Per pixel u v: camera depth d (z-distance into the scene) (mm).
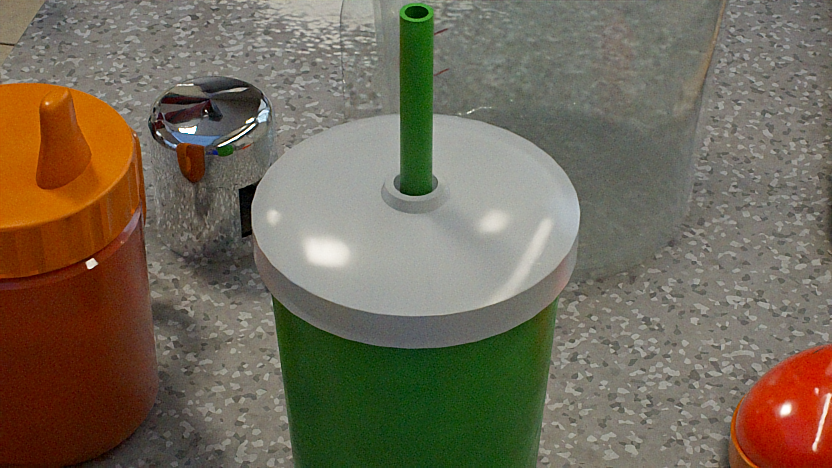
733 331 656
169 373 640
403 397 505
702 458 613
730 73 766
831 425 588
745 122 742
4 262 555
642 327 657
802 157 727
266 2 802
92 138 578
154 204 690
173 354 647
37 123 583
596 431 621
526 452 542
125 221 573
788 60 773
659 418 626
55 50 776
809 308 665
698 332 656
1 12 2460
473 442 520
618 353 648
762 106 750
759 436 593
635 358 646
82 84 759
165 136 658
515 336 504
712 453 614
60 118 553
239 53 775
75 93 595
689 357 647
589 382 638
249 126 659
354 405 511
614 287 672
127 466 609
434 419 511
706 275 677
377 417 511
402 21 478
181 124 658
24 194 558
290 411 540
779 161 725
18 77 763
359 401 510
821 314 662
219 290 671
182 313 662
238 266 680
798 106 750
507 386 514
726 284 674
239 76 764
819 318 661
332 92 756
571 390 635
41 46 778
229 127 657
